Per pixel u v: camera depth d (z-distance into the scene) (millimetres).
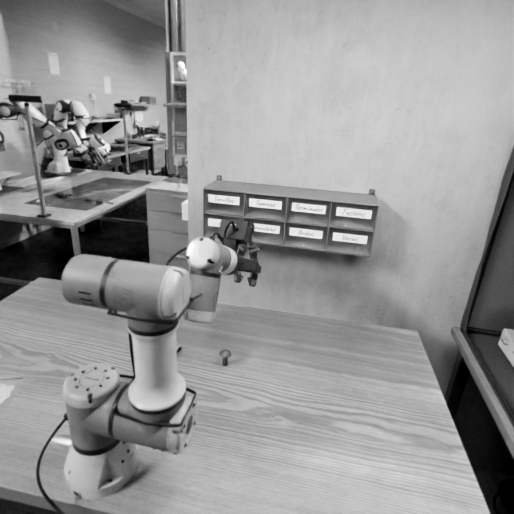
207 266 704
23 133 3724
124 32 5218
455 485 705
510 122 1113
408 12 1070
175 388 586
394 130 1185
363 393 918
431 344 1417
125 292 504
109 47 4924
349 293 1414
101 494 647
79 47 4364
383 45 1111
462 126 1142
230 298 1531
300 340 1109
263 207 1210
